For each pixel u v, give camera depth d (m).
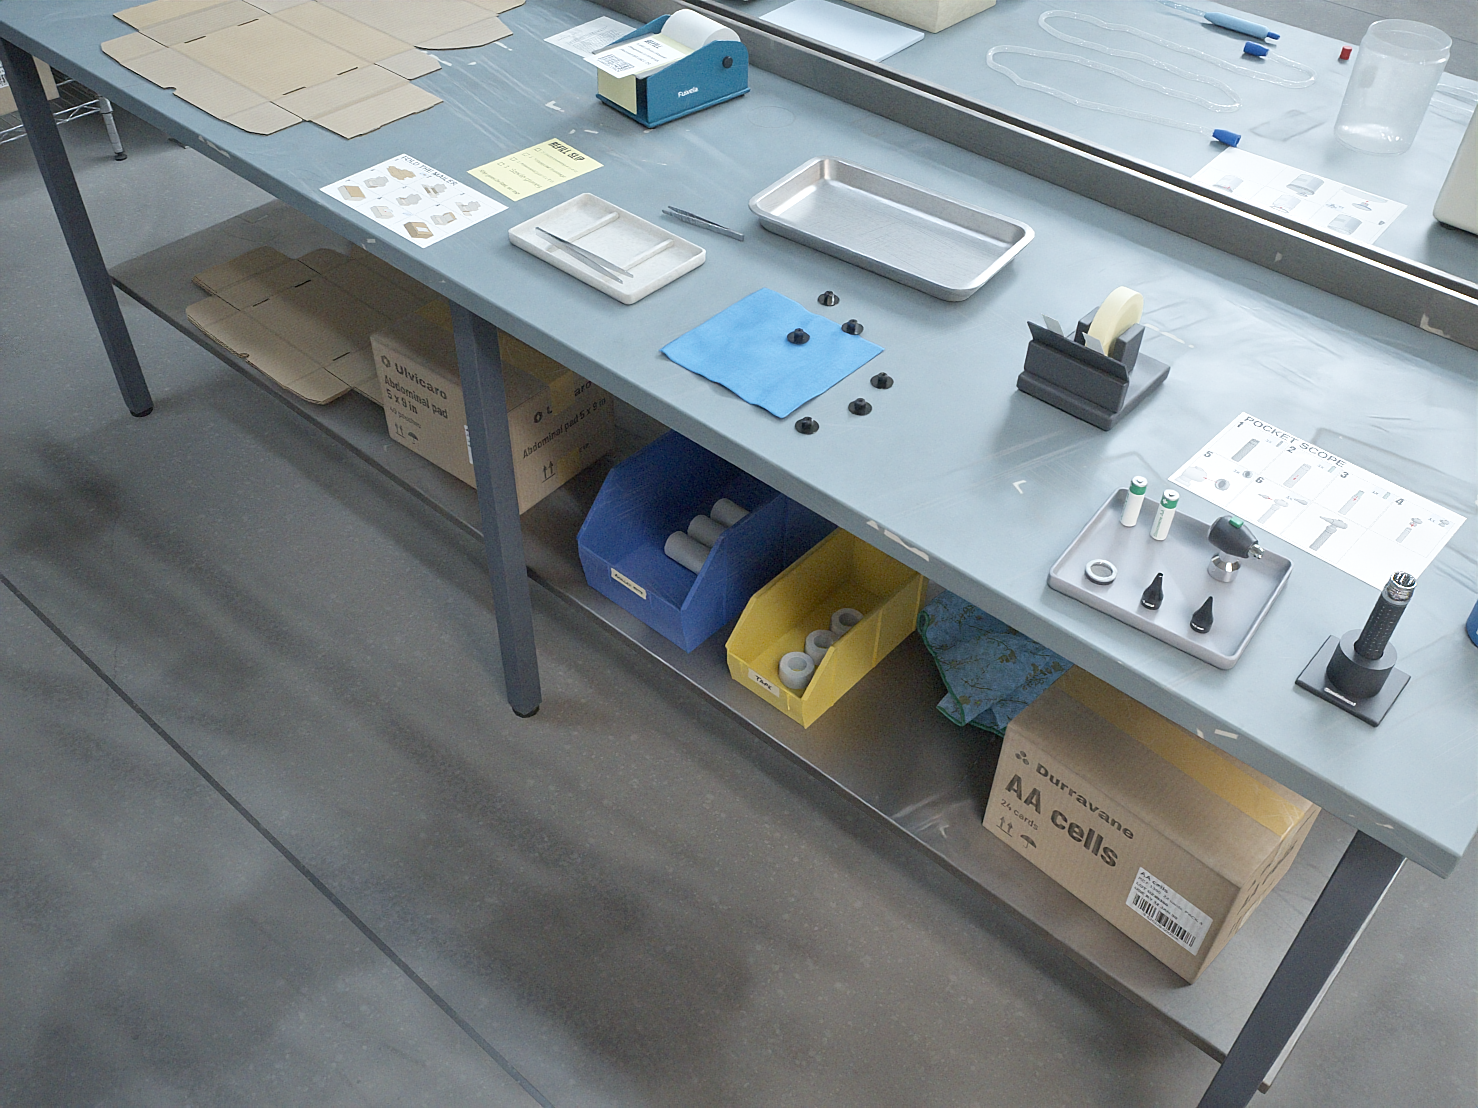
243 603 2.312
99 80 1.858
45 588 2.326
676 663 1.838
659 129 1.783
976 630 1.892
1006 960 1.853
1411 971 1.857
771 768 2.084
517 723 2.136
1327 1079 1.740
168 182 3.375
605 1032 1.761
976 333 1.451
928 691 1.813
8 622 2.265
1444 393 1.393
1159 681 1.090
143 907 1.878
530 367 1.992
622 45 1.796
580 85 1.875
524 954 1.840
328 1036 1.747
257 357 2.311
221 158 1.731
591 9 2.073
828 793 2.052
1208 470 1.289
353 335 2.367
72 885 1.900
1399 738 1.053
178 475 2.554
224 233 2.630
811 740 1.746
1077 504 1.248
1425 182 1.731
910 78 1.805
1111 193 1.652
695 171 1.701
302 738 2.102
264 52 1.920
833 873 1.948
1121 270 1.553
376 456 2.144
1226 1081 1.385
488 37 1.979
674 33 1.813
